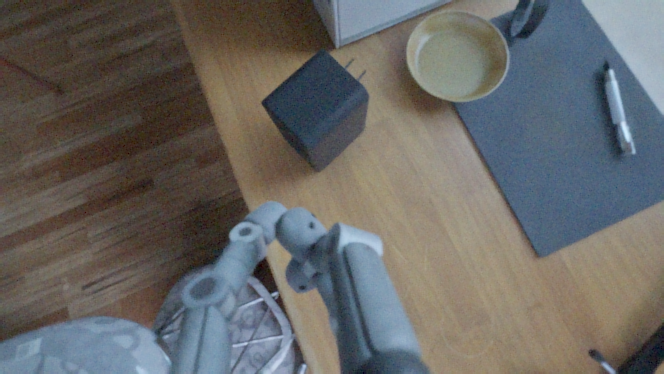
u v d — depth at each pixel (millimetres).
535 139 377
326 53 279
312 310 347
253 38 419
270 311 823
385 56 409
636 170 367
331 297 122
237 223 1113
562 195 363
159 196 1140
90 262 1098
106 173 1163
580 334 336
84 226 1124
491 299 345
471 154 379
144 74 1242
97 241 1112
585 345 334
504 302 344
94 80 1242
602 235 356
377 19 384
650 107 382
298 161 382
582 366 330
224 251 125
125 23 1292
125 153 1177
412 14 405
